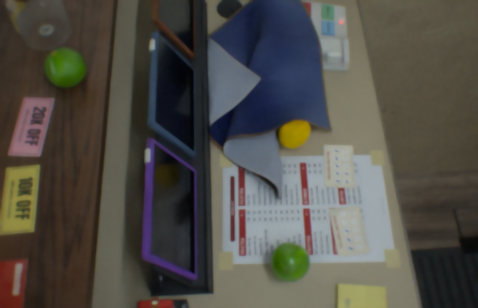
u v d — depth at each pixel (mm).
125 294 942
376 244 981
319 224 1001
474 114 1777
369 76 1163
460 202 2030
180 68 1048
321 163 1062
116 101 1138
